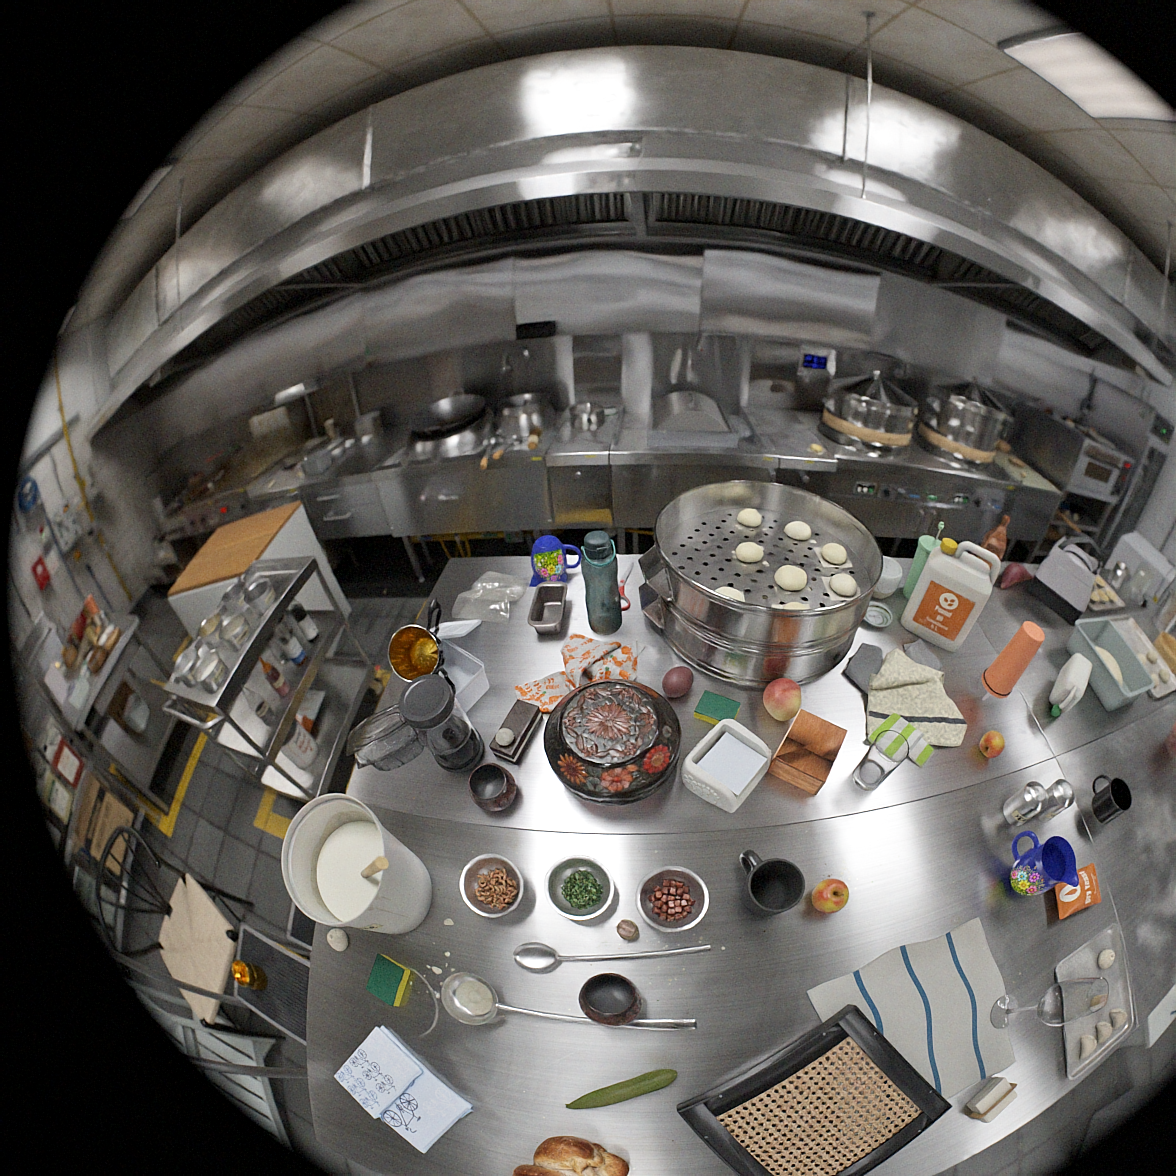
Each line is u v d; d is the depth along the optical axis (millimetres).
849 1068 320
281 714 996
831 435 2156
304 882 350
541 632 973
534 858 594
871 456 2045
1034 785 604
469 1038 327
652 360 2315
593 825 654
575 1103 264
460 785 676
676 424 1982
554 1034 366
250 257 960
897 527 2284
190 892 395
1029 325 2066
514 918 508
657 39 792
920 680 865
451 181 1163
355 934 403
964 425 1999
